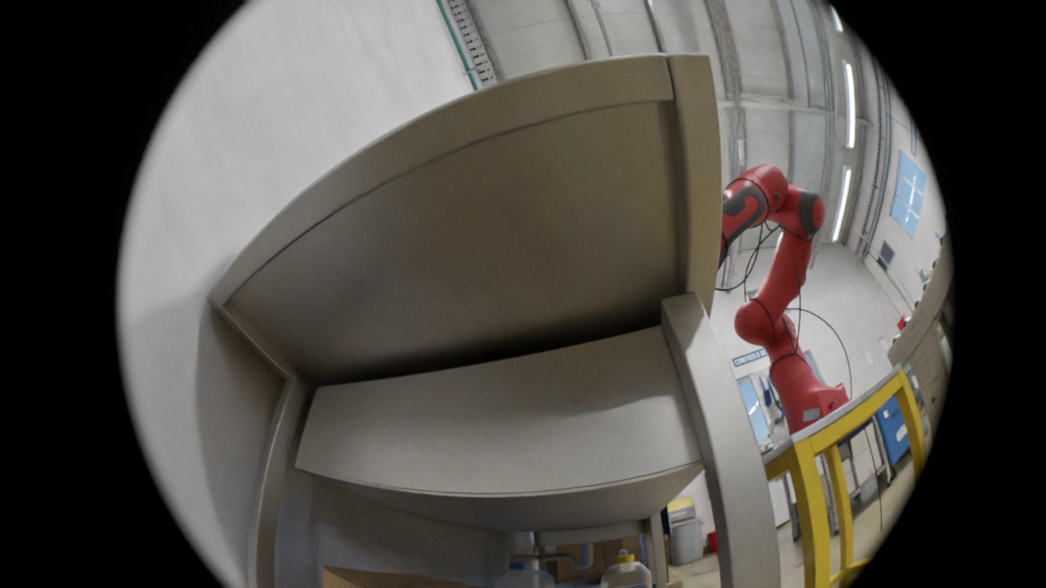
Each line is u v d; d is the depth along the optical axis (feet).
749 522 0.386
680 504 9.195
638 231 0.816
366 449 0.966
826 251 14.336
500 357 1.213
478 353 1.193
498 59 8.903
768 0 4.593
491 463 0.827
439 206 0.748
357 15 2.020
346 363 1.264
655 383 0.853
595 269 0.912
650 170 0.683
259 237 0.658
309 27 1.285
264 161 1.275
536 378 1.002
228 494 0.620
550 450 0.810
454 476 0.820
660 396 0.818
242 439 0.892
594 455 0.761
